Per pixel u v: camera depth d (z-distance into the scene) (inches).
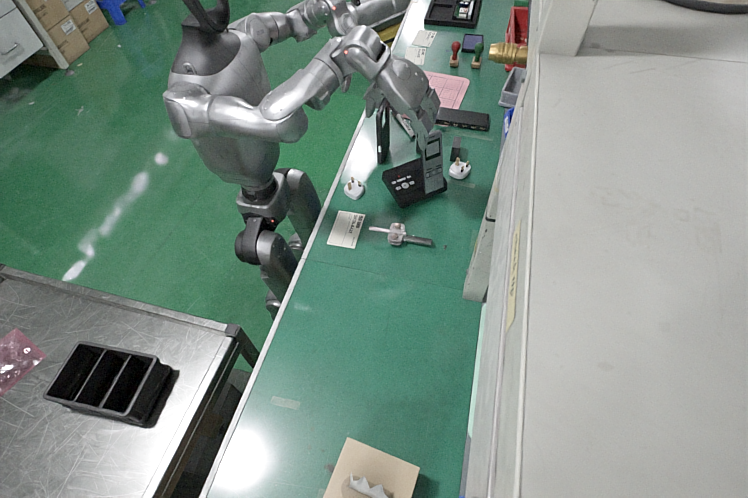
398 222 37.21
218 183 85.07
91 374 27.72
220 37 30.01
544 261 10.52
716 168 12.22
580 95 14.44
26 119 99.51
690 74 14.95
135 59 113.66
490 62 51.53
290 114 25.13
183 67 28.35
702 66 15.22
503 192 17.81
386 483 22.78
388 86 26.09
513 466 7.99
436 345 30.41
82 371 29.41
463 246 35.47
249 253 41.21
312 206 48.80
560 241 10.87
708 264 10.32
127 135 94.88
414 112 26.93
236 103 25.94
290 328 31.54
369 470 23.17
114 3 121.51
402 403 28.10
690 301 9.75
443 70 50.83
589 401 8.52
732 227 10.96
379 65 25.46
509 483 8.04
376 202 38.68
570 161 12.57
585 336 9.33
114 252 75.65
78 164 89.70
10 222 80.63
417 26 57.17
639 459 7.88
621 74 15.08
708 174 12.09
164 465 25.40
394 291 33.13
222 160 34.11
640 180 12.03
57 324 32.34
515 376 9.27
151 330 31.80
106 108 101.09
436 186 37.78
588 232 11.01
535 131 13.39
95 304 33.27
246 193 40.81
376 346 30.50
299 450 26.60
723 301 9.73
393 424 27.34
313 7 35.68
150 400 28.09
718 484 7.60
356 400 28.30
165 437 27.30
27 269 74.04
